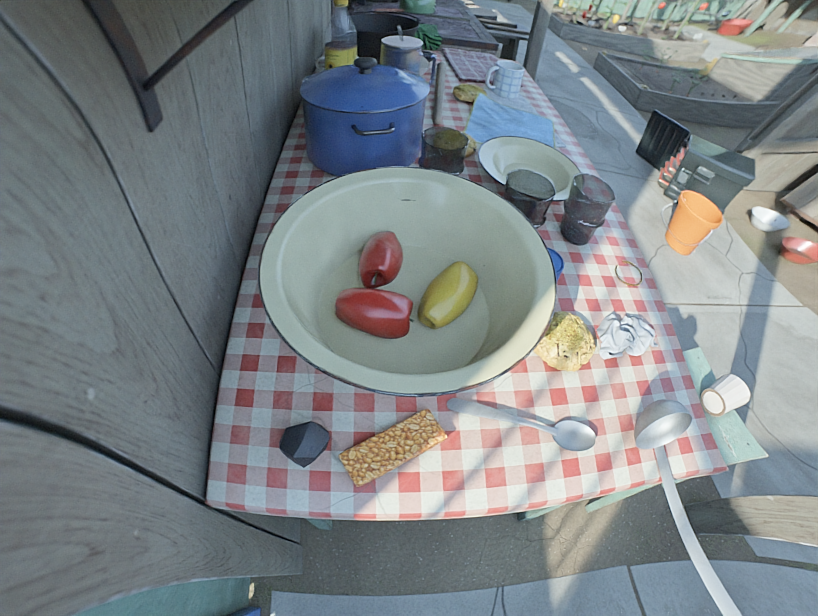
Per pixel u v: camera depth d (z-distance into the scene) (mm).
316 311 559
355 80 652
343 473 441
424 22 1638
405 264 626
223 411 471
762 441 1233
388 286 599
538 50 2424
